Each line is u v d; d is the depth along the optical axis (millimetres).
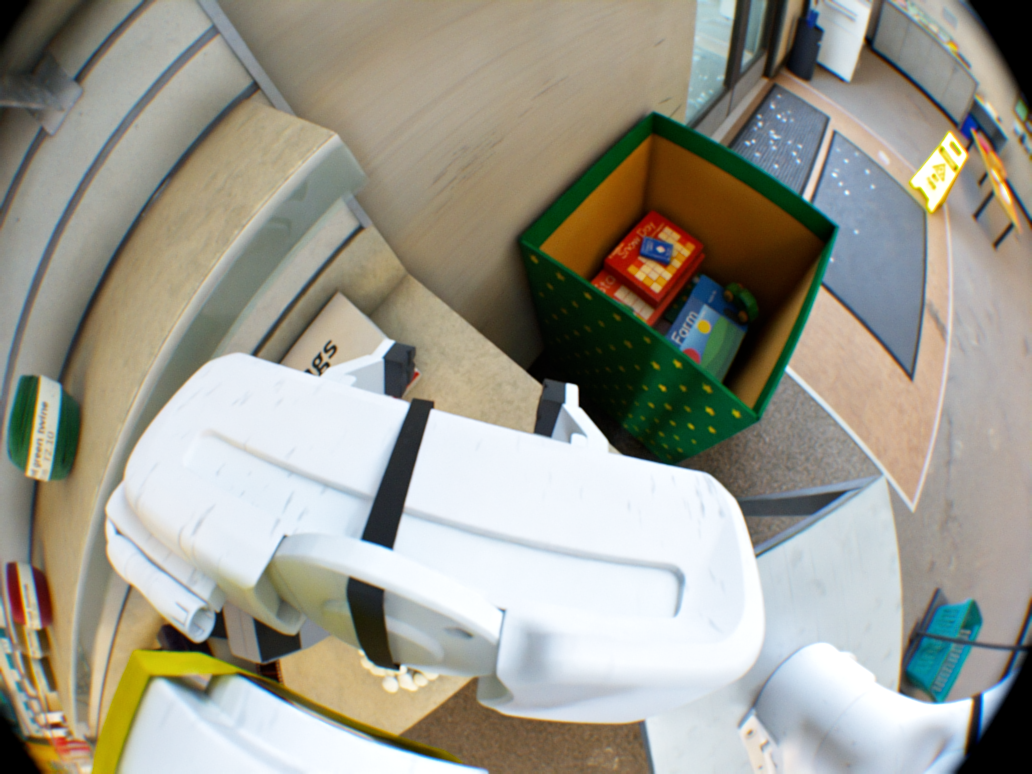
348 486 88
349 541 63
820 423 1060
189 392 98
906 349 989
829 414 1057
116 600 342
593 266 1104
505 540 87
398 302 547
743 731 246
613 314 674
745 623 62
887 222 1164
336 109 323
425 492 92
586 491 100
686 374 621
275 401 106
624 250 1032
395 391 158
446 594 61
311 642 347
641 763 824
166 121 180
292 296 419
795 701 208
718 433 683
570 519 92
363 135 372
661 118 778
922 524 757
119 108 132
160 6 97
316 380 118
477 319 841
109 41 82
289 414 103
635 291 1022
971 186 930
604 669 53
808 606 286
